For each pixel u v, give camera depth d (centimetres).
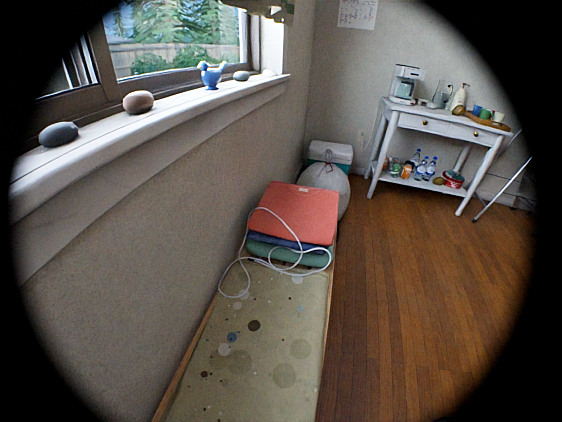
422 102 143.0
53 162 16.2
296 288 59.6
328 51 152.1
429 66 137.0
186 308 48.1
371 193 174.2
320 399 71.8
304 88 151.9
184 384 40.0
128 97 26.9
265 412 36.8
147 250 33.0
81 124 25.4
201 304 55.5
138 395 33.7
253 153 73.7
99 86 27.0
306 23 115.6
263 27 74.7
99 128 24.1
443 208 169.6
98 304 24.8
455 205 173.9
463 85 130.1
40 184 14.1
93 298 24.0
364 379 76.7
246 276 62.3
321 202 76.1
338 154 166.7
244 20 69.7
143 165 27.5
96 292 24.4
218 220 57.2
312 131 197.5
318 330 49.5
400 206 169.8
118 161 23.5
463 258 125.6
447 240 138.9
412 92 127.6
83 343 22.6
